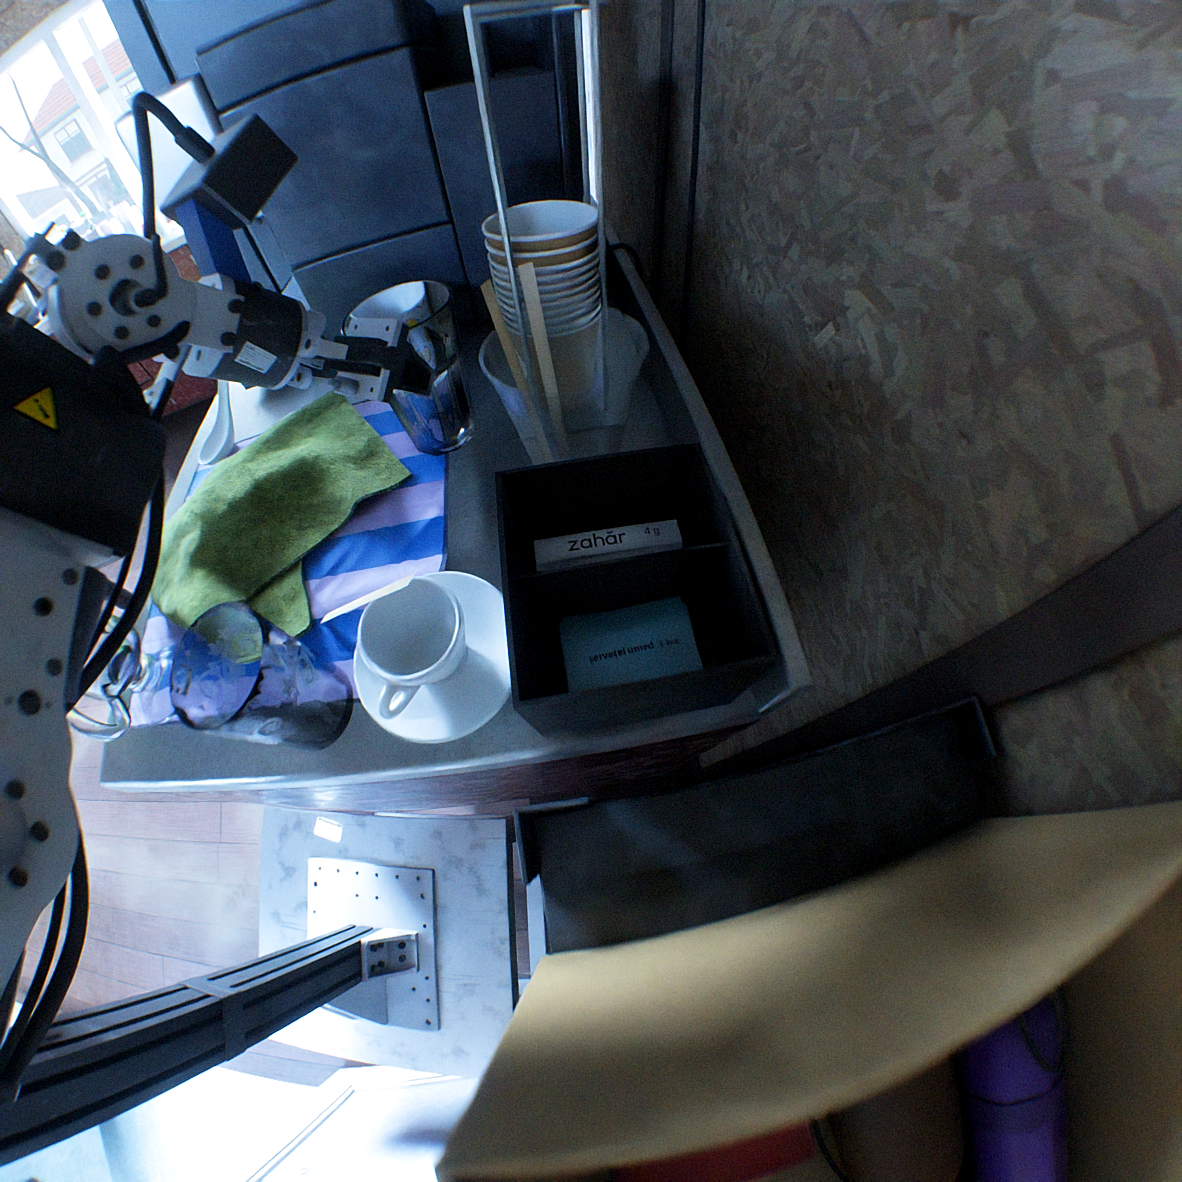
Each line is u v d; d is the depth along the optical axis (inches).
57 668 3.31
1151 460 3.73
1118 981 3.45
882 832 7.46
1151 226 2.50
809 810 7.77
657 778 42.04
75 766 41.37
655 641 9.87
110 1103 4.21
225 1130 23.34
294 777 10.12
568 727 9.69
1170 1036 2.24
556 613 10.36
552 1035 3.84
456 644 9.05
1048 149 3.30
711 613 10.85
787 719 19.35
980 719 7.54
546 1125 2.29
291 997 12.43
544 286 10.18
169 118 3.36
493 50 13.13
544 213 10.54
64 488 3.71
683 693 8.47
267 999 11.20
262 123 4.36
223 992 9.68
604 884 7.39
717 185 14.33
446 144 10.59
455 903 21.97
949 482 8.17
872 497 11.11
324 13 5.77
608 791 41.67
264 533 12.57
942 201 5.75
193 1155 20.73
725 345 18.47
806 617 16.33
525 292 9.23
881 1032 2.51
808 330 12.01
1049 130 3.10
